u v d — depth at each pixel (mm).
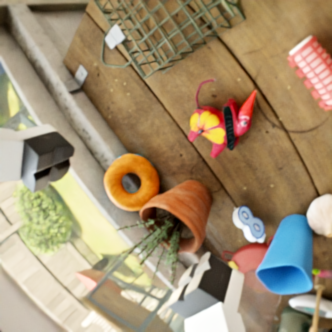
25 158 63
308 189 244
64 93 376
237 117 236
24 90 371
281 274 245
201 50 236
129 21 262
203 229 278
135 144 382
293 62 171
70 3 475
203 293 51
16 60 377
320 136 206
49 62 367
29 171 64
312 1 144
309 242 225
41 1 411
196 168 333
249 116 225
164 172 377
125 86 327
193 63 250
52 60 373
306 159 229
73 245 3526
